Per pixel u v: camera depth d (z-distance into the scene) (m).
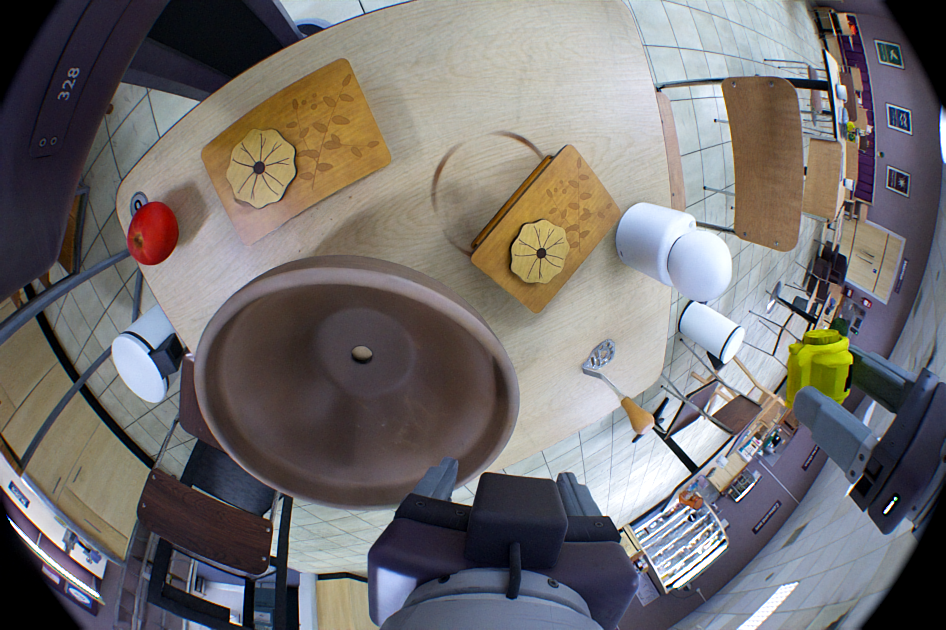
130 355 0.449
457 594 0.052
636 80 0.258
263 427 0.230
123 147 0.463
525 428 0.455
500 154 0.267
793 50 0.923
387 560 0.066
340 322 0.286
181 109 0.535
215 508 0.487
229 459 0.969
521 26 0.209
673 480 3.952
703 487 1.318
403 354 0.322
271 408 0.245
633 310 0.409
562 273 0.297
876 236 1.715
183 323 0.236
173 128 0.154
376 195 0.254
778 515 2.886
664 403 2.058
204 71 0.229
